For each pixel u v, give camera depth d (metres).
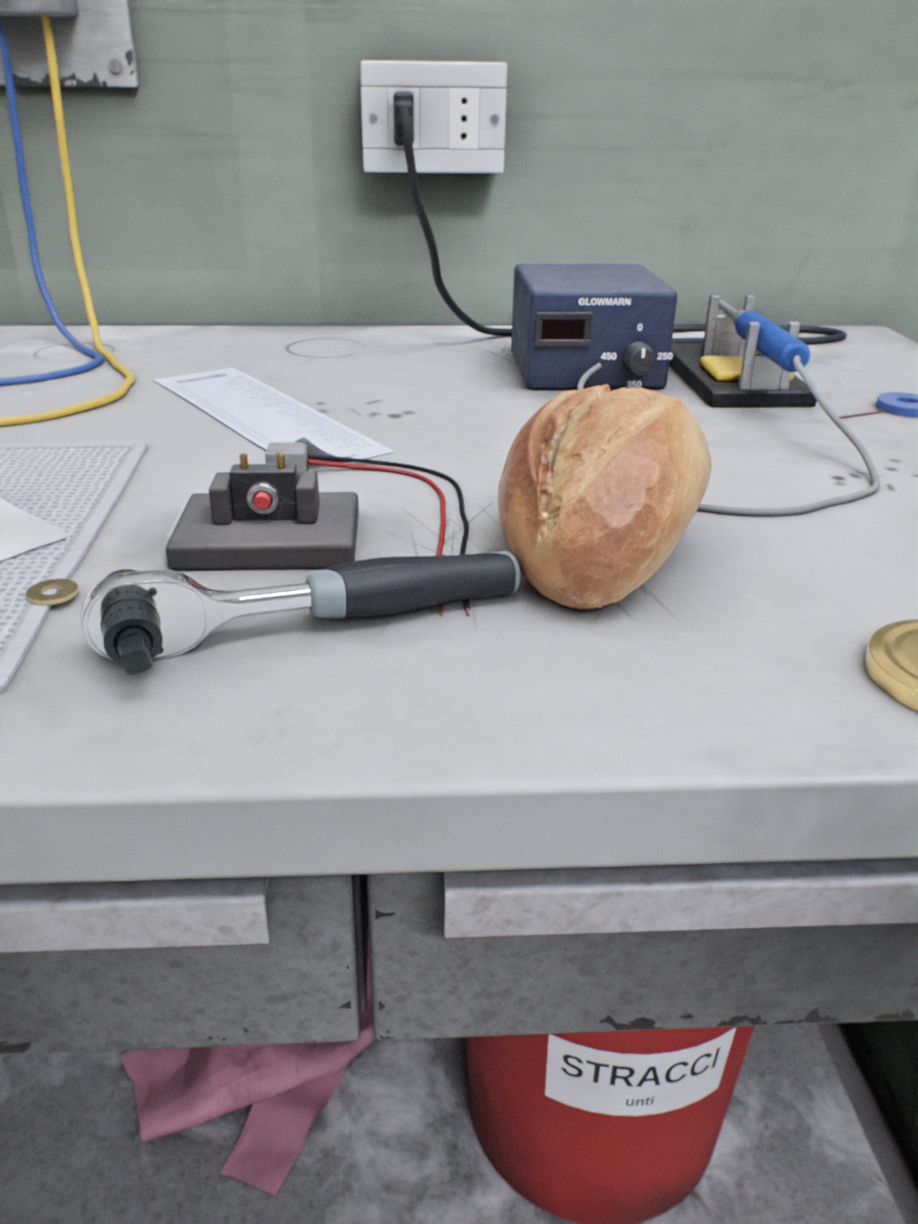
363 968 0.439
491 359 0.828
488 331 0.882
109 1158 0.930
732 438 0.652
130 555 0.483
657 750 0.347
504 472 0.455
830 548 0.499
